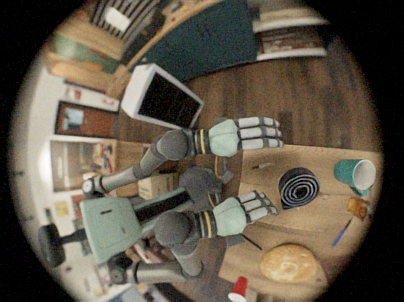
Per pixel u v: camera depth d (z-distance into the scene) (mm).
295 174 217
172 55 929
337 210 170
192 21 530
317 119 655
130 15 589
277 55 724
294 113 784
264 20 454
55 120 1706
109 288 1474
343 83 434
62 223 1790
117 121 3502
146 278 262
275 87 866
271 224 297
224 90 1198
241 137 191
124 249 337
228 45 748
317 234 197
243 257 338
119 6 446
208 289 1249
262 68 917
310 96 671
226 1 340
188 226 178
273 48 689
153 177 1221
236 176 1132
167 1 514
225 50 817
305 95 699
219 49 815
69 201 2112
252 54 795
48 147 1624
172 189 1486
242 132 187
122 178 456
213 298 1171
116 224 389
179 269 302
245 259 332
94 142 2844
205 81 1350
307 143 726
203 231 167
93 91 2513
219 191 260
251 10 506
